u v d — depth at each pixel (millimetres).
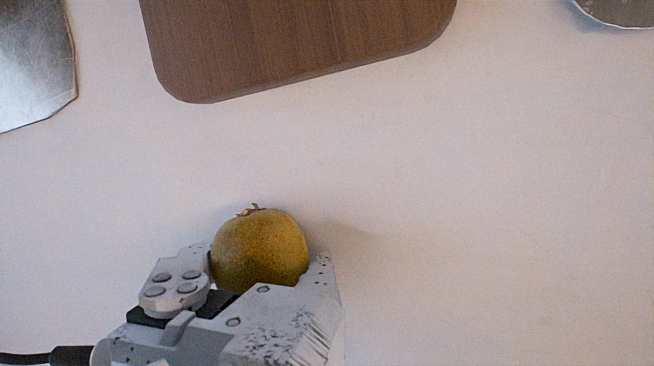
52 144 246
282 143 194
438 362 185
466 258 174
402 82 171
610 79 147
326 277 155
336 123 184
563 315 164
